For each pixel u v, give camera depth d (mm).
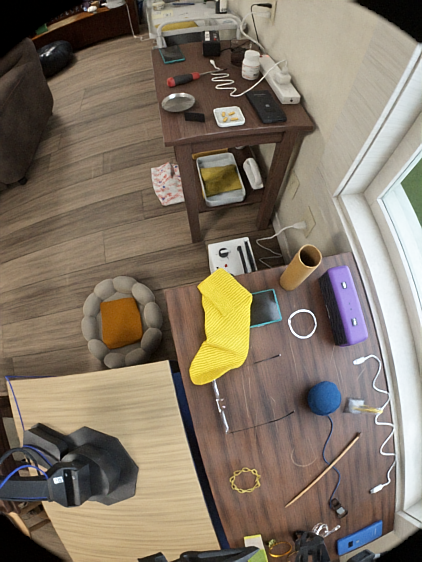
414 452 503
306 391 577
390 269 630
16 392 564
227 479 523
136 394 578
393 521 458
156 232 1323
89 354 1172
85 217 1348
